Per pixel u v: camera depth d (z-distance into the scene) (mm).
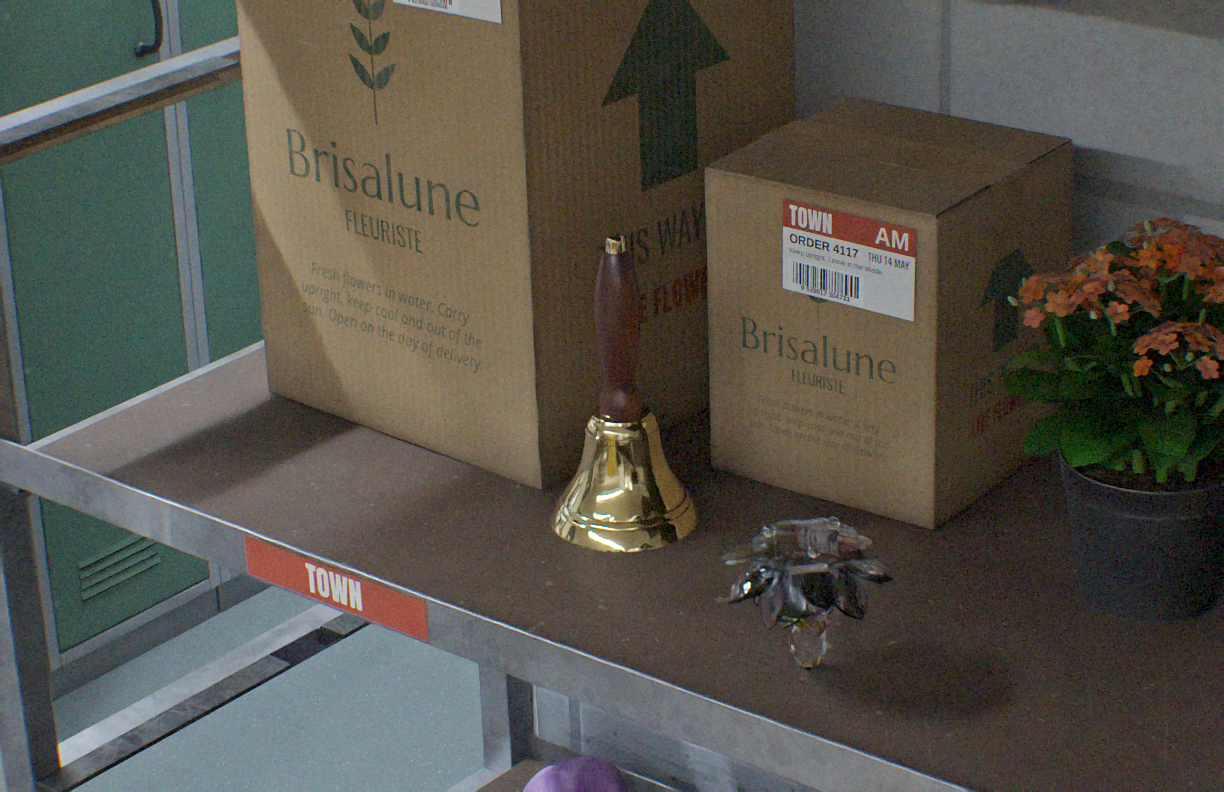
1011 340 1898
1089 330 1706
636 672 1662
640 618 1769
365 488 1955
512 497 1935
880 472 1876
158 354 3877
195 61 2099
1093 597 1754
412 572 1836
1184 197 2052
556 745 2569
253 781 3668
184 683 2257
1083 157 2094
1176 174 2048
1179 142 2037
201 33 3805
